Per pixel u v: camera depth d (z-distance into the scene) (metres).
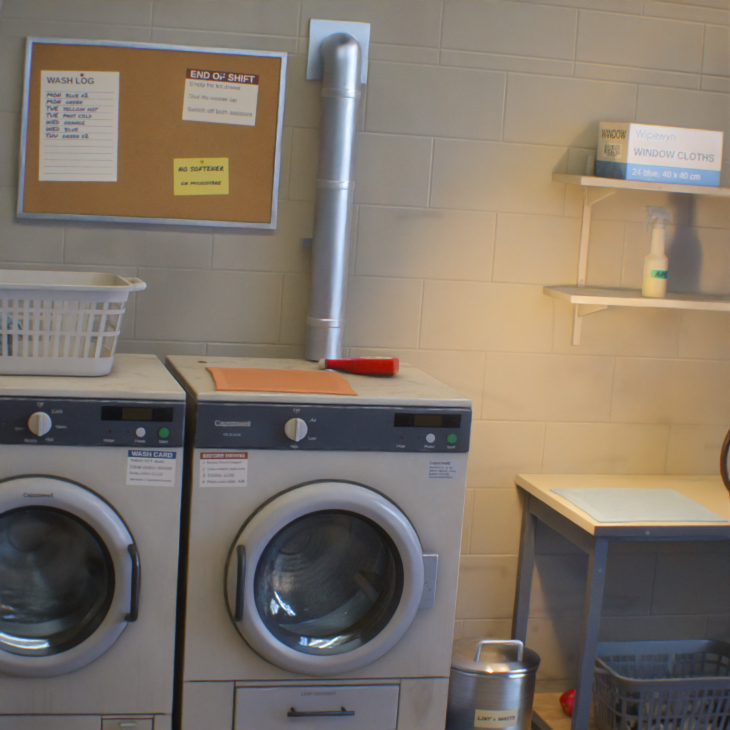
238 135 4.345
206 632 3.893
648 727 4.347
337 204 4.331
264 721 3.966
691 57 4.644
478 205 4.563
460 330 4.614
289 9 4.335
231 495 3.850
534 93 4.545
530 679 4.302
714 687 4.353
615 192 4.657
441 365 4.618
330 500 3.862
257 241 4.425
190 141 4.316
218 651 3.909
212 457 3.822
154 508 3.809
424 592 3.980
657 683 4.294
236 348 4.463
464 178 4.539
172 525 3.827
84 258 4.317
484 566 4.759
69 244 4.301
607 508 4.322
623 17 4.571
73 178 4.255
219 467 3.830
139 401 3.752
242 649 3.924
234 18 4.303
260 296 4.454
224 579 3.885
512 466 4.726
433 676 4.063
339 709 4.010
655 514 4.285
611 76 4.593
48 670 3.766
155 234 4.354
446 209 4.543
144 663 3.869
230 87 4.316
